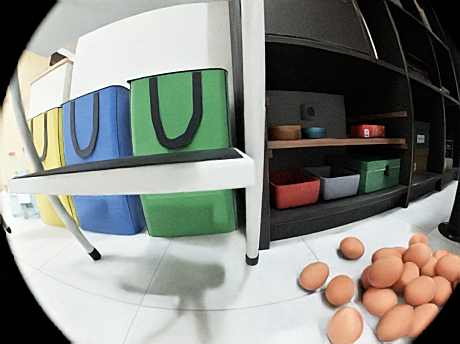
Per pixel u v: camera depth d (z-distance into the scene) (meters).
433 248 0.184
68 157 0.335
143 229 0.432
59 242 0.278
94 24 0.126
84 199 0.358
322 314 0.159
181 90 0.352
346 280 0.172
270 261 0.298
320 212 0.338
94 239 0.340
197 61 0.599
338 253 0.285
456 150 0.445
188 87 0.353
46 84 0.461
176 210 0.389
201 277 0.260
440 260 0.112
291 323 0.156
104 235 0.370
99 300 0.160
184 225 0.397
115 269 0.247
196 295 0.216
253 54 0.131
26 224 0.296
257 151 0.178
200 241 0.383
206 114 0.369
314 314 0.162
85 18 0.106
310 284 0.198
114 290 0.193
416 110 0.513
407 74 0.315
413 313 0.075
